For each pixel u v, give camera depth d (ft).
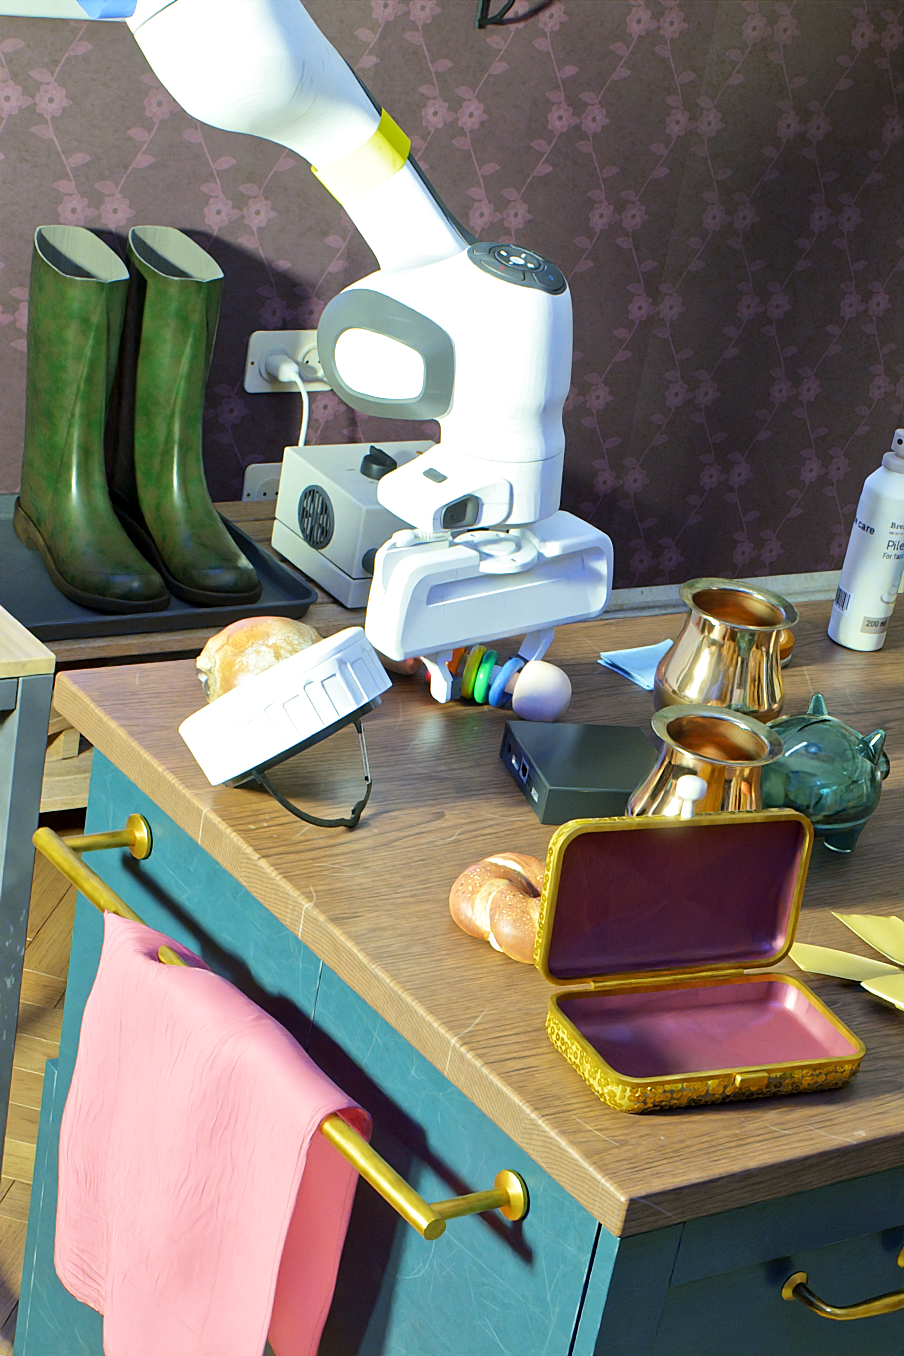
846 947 6.755
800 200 14.215
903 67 14.165
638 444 14.412
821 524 15.479
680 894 6.250
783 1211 6.117
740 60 13.552
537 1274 6.064
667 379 14.304
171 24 6.651
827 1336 6.511
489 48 12.701
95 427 11.785
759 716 7.302
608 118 13.275
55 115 11.650
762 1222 6.093
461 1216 5.986
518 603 7.263
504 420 6.899
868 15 13.867
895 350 15.134
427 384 6.862
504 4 12.630
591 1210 5.780
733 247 14.116
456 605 7.137
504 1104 5.940
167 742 6.855
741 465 14.905
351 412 13.273
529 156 13.124
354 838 6.666
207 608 11.799
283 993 6.622
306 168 12.466
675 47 13.292
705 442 14.673
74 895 12.152
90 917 7.251
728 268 14.167
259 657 6.952
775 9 13.519
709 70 13.475
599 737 7.164
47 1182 7.705
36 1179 7.763
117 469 12.302
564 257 13.537
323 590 12.451
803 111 13.935
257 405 12.948
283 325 12.810
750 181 13.965
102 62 11.652
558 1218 5.969
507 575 7.208
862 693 8.003
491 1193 6.020
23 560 12.009
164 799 6.752
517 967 6.343
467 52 12.644
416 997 6.145
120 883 7.103
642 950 6.267
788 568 15.503
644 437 14.412
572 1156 5.796
